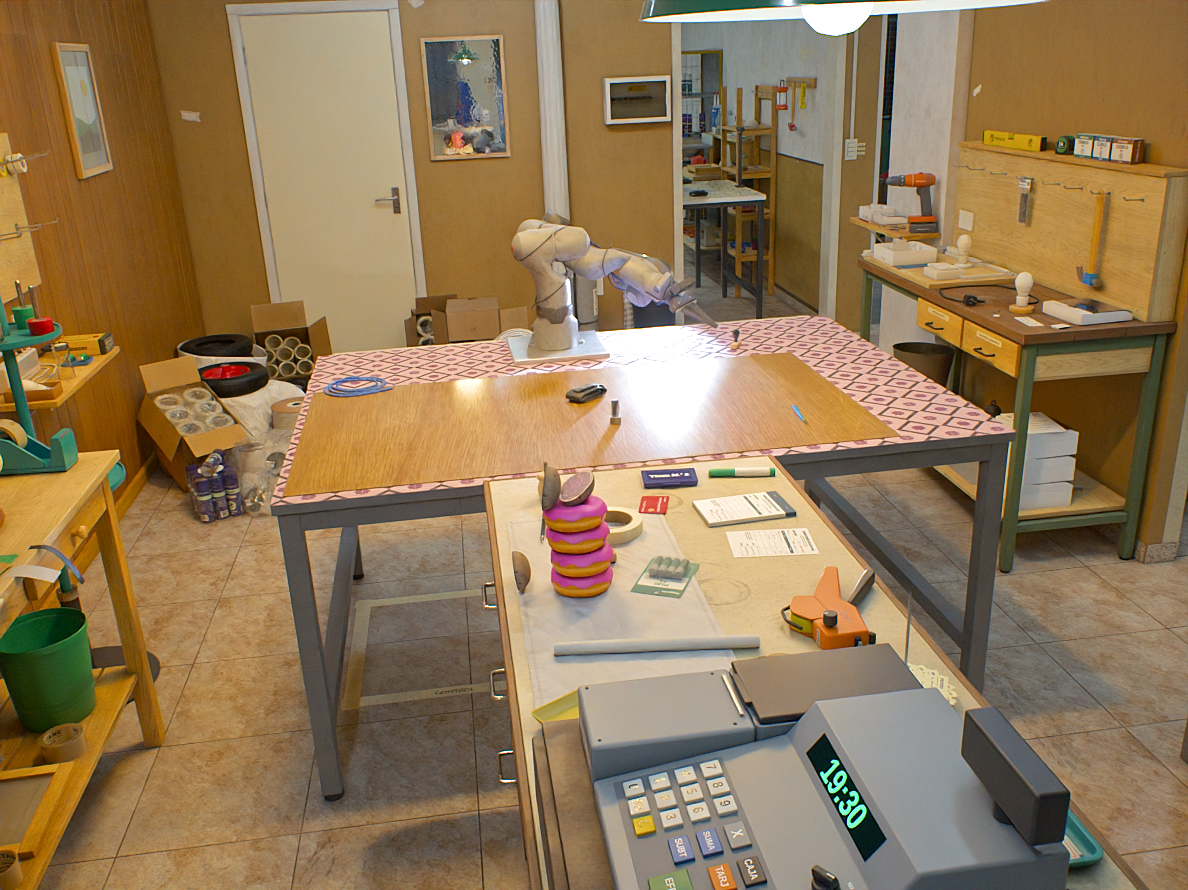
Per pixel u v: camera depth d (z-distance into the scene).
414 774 2.727
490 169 6.103
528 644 1.555
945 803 0.902
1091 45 3.682
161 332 5.269
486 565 3.844
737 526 1.914
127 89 5.058
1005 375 4.463
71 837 2.554
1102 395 3.798
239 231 6.021
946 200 4.715
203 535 4.197
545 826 1.036
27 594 2.142
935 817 0.886
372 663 3.244
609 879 0.950
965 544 3.844
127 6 5.182
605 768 1.047
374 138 5.954
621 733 1.055
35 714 2.534
